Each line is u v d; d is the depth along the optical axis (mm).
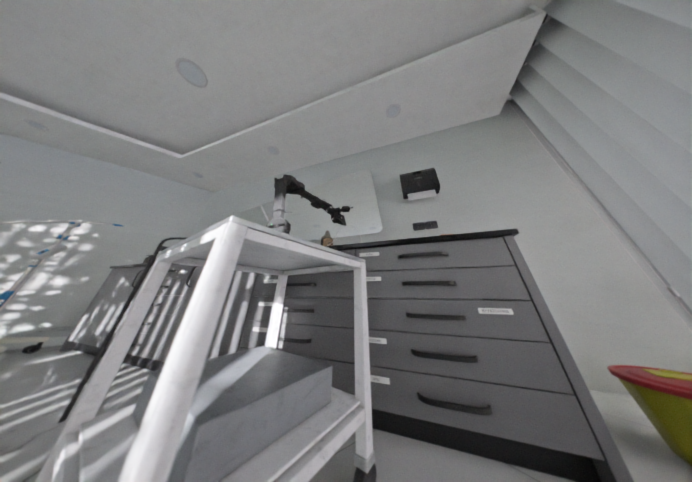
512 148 1343
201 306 238
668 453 515
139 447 177
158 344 1031
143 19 1122
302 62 1321
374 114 1536
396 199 1498
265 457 296
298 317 809
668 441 513
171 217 2298
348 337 699
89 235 1840
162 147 2099
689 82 594
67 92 1535
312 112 1525
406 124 1622
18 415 645
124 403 723
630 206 829
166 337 1034
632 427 618
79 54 1290
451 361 564
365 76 1401
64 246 1463
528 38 1077
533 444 443
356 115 1547
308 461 303
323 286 835
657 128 671
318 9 1076
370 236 1424
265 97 1557
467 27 1141
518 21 1027
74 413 371
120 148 1925
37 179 1777
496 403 494
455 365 557
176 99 1581
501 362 526
